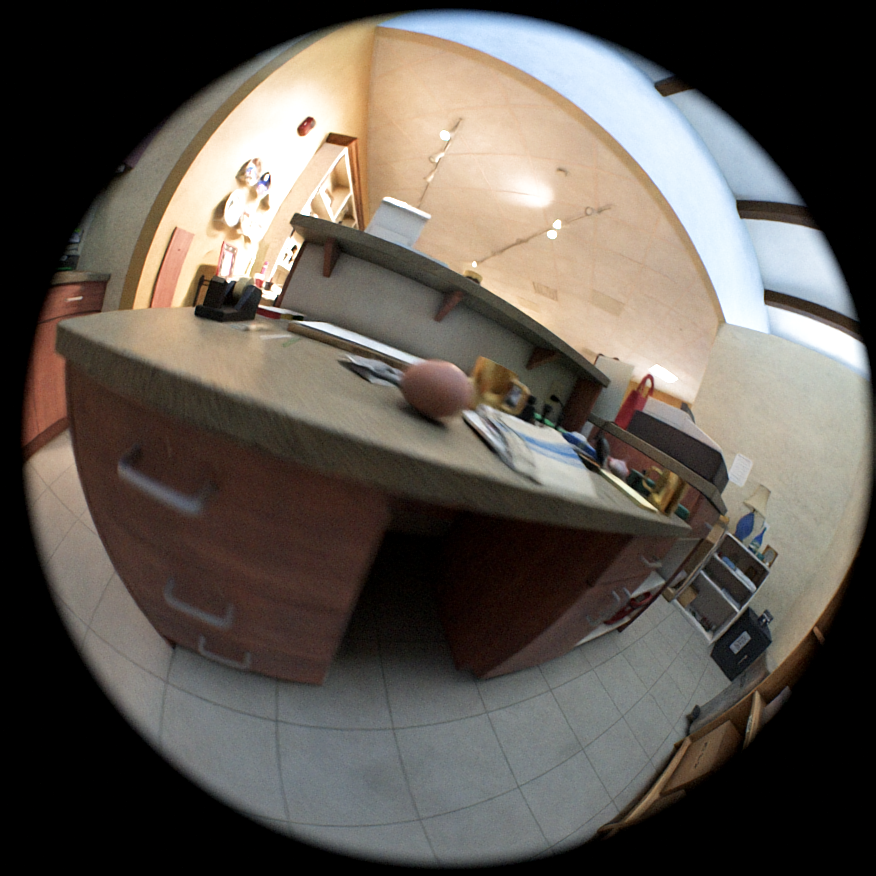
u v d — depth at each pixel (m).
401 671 0.575
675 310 2.270
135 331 0.102
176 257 0.539
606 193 1.299
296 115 0.484
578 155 1.026
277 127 0.469
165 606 0.187
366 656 0.578
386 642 0.655
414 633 0.731
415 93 0.746
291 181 1.047
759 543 0.885
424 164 1.858
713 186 0.807
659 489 0.448
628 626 1.068
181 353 0.124
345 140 0.995
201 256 0.733
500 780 0.261
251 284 0.329
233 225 0.800
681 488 0.409
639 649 0.884
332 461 0.159
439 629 0.786
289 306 0.700
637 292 2.555
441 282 0.685
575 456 0.300
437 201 2.680
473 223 3.013
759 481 1.147
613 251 2.087
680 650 0.872
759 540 0.895
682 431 0.644
